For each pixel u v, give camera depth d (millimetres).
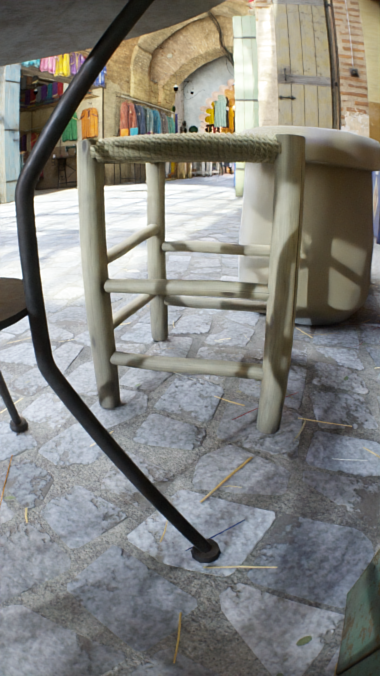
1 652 203
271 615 264
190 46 9067
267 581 304
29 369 704
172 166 9487
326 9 2193
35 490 418
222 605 279
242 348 787
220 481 443
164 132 10122
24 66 4845
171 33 8193
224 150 399
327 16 2224
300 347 776
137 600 286
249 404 598
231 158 425
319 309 831
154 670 211
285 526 370
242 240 913
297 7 2241
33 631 235
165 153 420
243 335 839
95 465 472
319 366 703
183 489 436
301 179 391
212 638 246
